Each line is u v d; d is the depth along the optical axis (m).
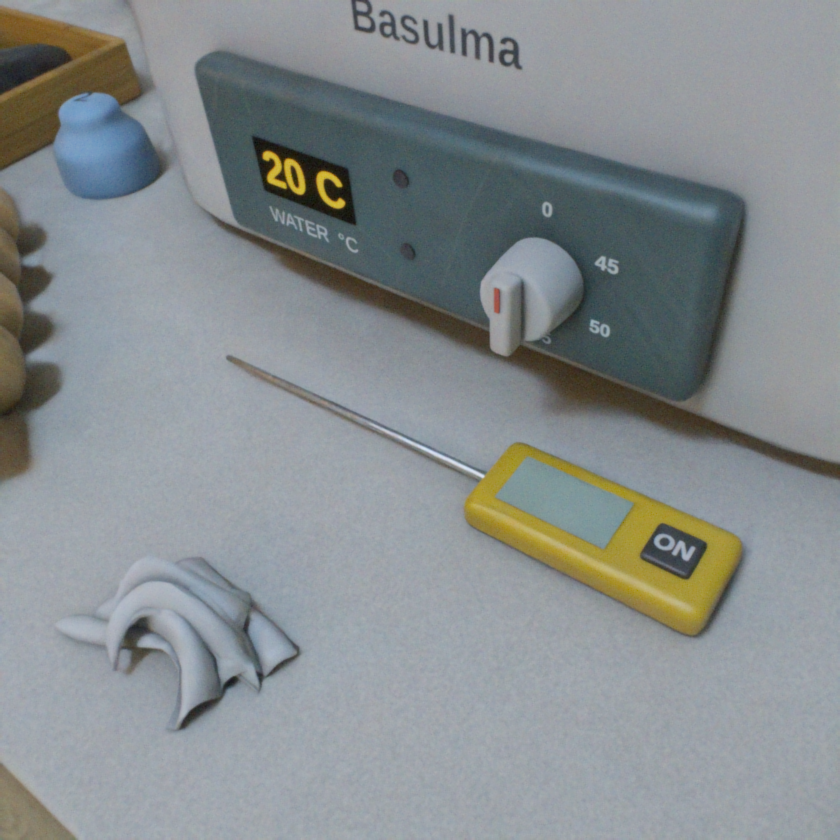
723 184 0.245
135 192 0.476
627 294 0.270
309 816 0.234
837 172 0.224
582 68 0.250
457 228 0.298
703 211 0.238
